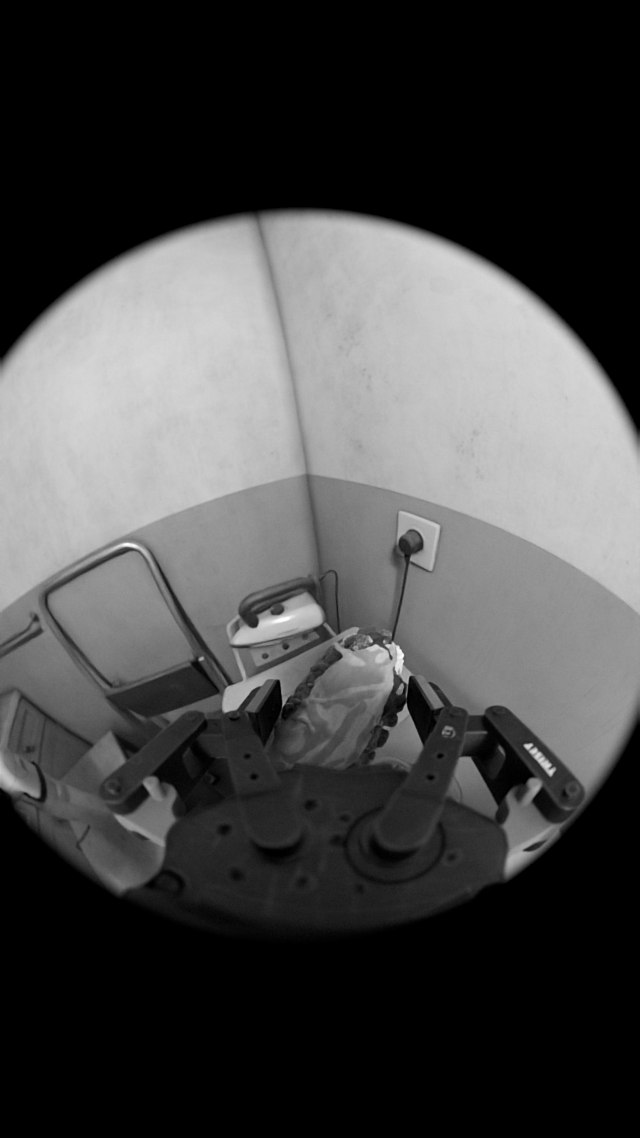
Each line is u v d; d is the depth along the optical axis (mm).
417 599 391
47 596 376
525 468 141
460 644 316
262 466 535
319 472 536
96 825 146
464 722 57
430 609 366
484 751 51
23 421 162
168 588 566
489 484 192
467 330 99
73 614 441
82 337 140
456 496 244
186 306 224
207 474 484
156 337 247
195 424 412
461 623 305
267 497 581
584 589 108
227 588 654
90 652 510
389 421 284
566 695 126
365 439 349
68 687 498
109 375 247
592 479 71
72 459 298
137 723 596
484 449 177
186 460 444
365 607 585
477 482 207
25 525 278
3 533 235
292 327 321
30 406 156
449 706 76
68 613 431
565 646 135
